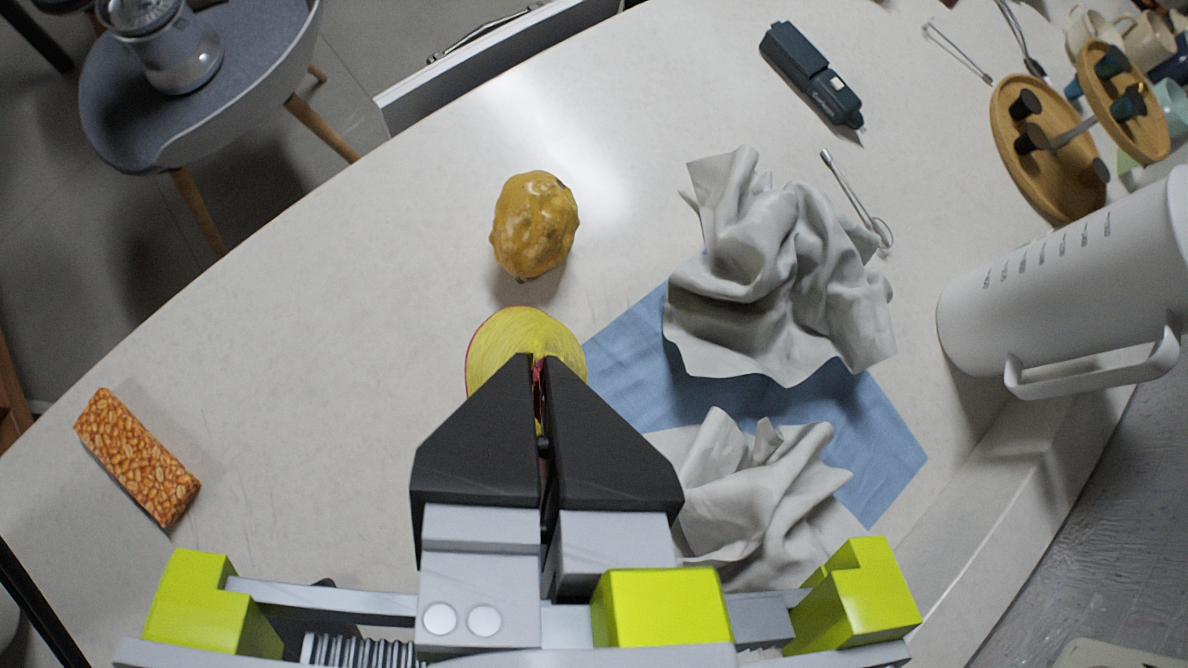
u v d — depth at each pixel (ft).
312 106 4.193
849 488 1.394
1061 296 1.076
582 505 0.356
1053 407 1.302
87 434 1.066
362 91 4.287
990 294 1.312
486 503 0.344
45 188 3.649
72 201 3.681
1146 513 0.955
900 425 1.454
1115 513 1.040
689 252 1.452
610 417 0.444
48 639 0.390
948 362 1.525
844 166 1.598
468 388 1.089
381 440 1.241
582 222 1.422
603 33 1.558
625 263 1.418
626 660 0.268
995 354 1.350
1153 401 1.197
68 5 2.433
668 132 1.518
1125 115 1.339
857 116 1.564
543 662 0.258
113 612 1.036
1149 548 0.879
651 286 1.417
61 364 3.436
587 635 0.319
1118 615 0.825
